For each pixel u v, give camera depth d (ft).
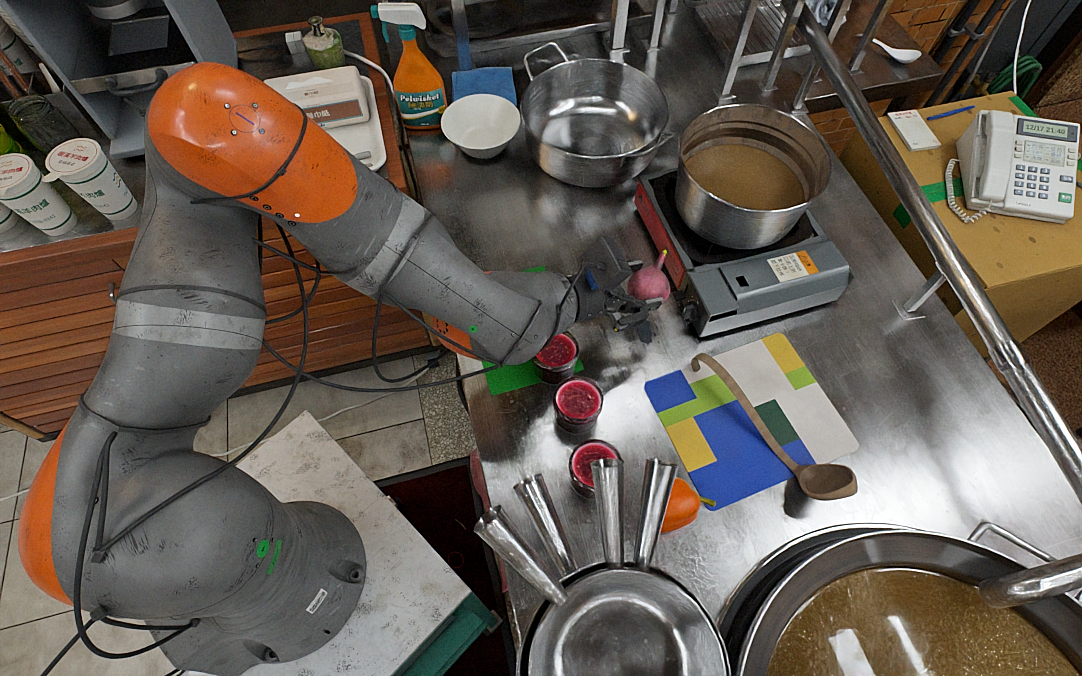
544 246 3.807
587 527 2.932
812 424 3.198
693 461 3.093
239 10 10.700
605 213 3.947
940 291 4.131
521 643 2.359
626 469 3.079
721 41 4.874
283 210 1.957
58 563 1.785
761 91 4.569
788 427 3.189
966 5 5.718
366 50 4.601
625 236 3.850
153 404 1.863
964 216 4.042
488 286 2.450
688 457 3.103
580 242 3.824
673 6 5.017
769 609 2.548
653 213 3.633
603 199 4.009
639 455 3.117
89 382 4.870
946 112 4.525
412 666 4.336
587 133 4.326
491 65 4.711
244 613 2.219
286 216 1.983
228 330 1.929
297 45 4.523
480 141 4.241
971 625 2.605
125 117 4.049
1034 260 3.858
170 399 1.880
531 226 3.889
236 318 1.947
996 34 6.568
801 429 3.183
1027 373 2.813
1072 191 3.956
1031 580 2.392
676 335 3.481
